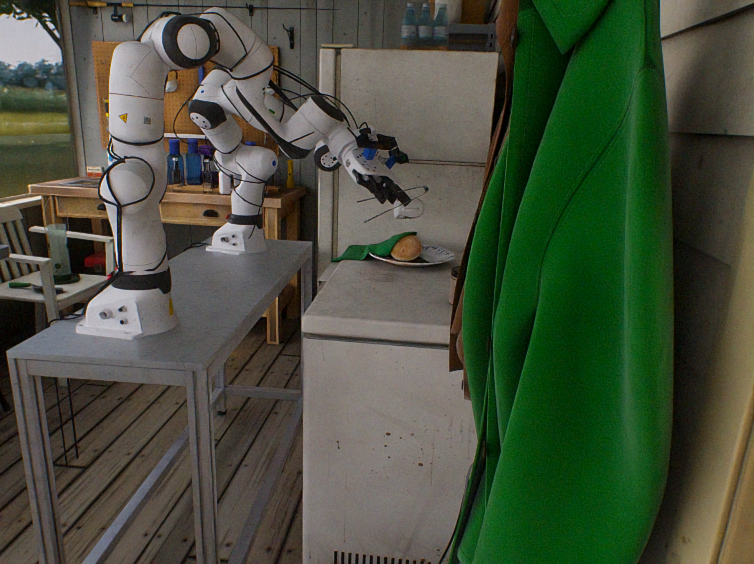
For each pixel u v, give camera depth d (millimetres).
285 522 1866
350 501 1490
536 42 512
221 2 3347
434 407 1387
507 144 554
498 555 567
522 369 543
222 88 1648
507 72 844
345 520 1508
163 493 1983
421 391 1379
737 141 465
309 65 3389
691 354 502
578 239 521
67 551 1707
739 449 428
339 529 1518
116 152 1234
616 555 510
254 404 2615
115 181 1121
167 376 1153
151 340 1246
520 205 542
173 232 3781
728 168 472
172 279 1702
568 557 537
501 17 857
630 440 475
